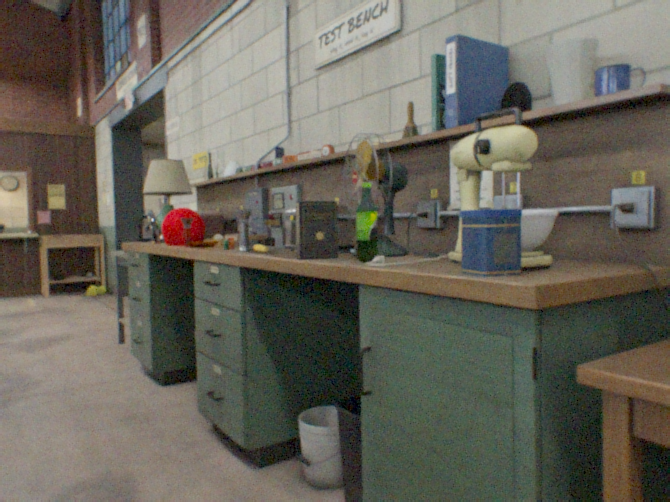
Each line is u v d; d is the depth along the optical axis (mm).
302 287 2248
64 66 10874
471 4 1986
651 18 1468
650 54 1472
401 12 2304
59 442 2484
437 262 1469
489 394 1065
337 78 2729
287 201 2716
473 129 1631
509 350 1020
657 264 1274
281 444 2224
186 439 2479
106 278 8072
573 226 1447
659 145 1260
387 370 1333
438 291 1136
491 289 1017
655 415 856
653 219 1249
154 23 5548
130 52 6626
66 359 4020
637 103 1297
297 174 2684
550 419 1005
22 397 3152
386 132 2421
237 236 2644
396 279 1250
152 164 3497
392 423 1326
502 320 1033
